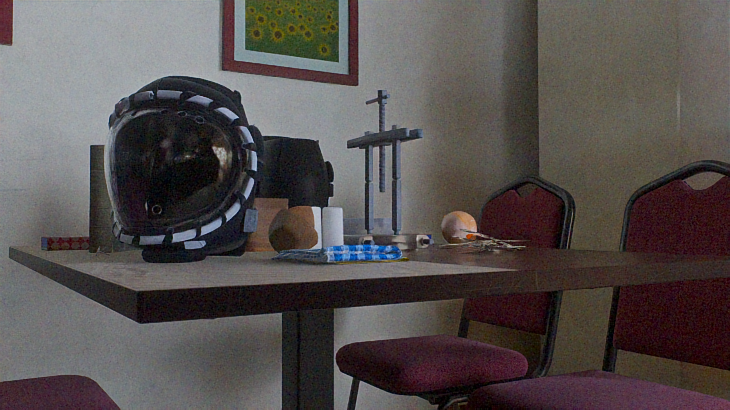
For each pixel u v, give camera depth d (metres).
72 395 1.328
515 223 1.996
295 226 1.128
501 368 1.727
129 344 2.046
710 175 2.251
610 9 2.394
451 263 0.951
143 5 2.091
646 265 0.939
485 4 2.818
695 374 2.183
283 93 2.330
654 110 2.242
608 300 2.387
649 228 1.604
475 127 2.774
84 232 1.988
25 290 1.904
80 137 1.988
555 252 1.269
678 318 1.488
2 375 1.869
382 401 2.510
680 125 2.172
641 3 2.289
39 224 1.926
